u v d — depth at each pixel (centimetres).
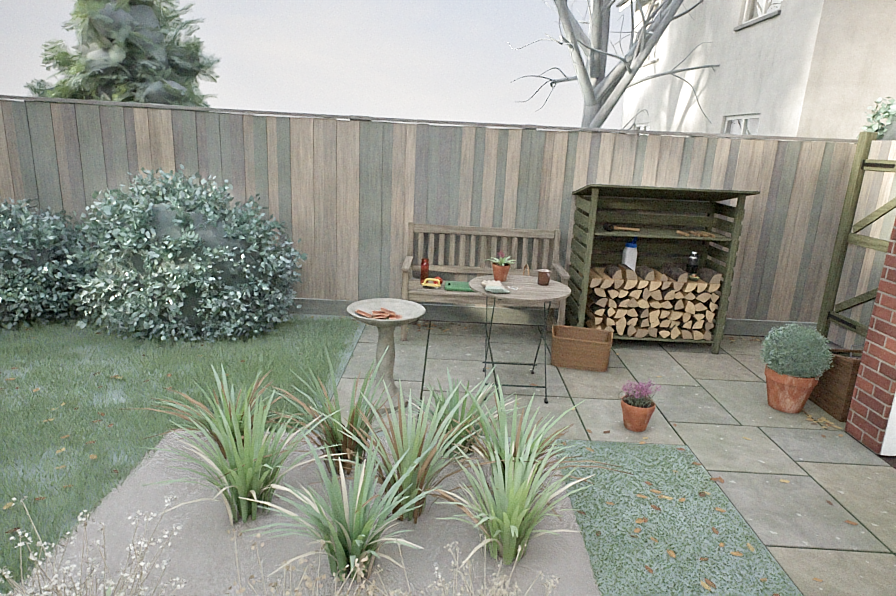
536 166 520.3
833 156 518.3
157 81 956.3
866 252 502.4
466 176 522.5
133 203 471.6
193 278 442.7
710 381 442.8
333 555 233.2
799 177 523.7
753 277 546.2
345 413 362.2
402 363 446.2
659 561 246.7
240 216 503.5
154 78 960.2
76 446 310.9
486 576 226.9
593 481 301.9
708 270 502.2
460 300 487.8
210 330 470.6
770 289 548.1
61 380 384.9
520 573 228.8
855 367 377.3
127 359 427.2
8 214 473.6
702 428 366.9
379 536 226.1
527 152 518.3
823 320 545.9
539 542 247.0
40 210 501.2
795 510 288.2
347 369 429.7
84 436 320.1
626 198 527.3
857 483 315.4
